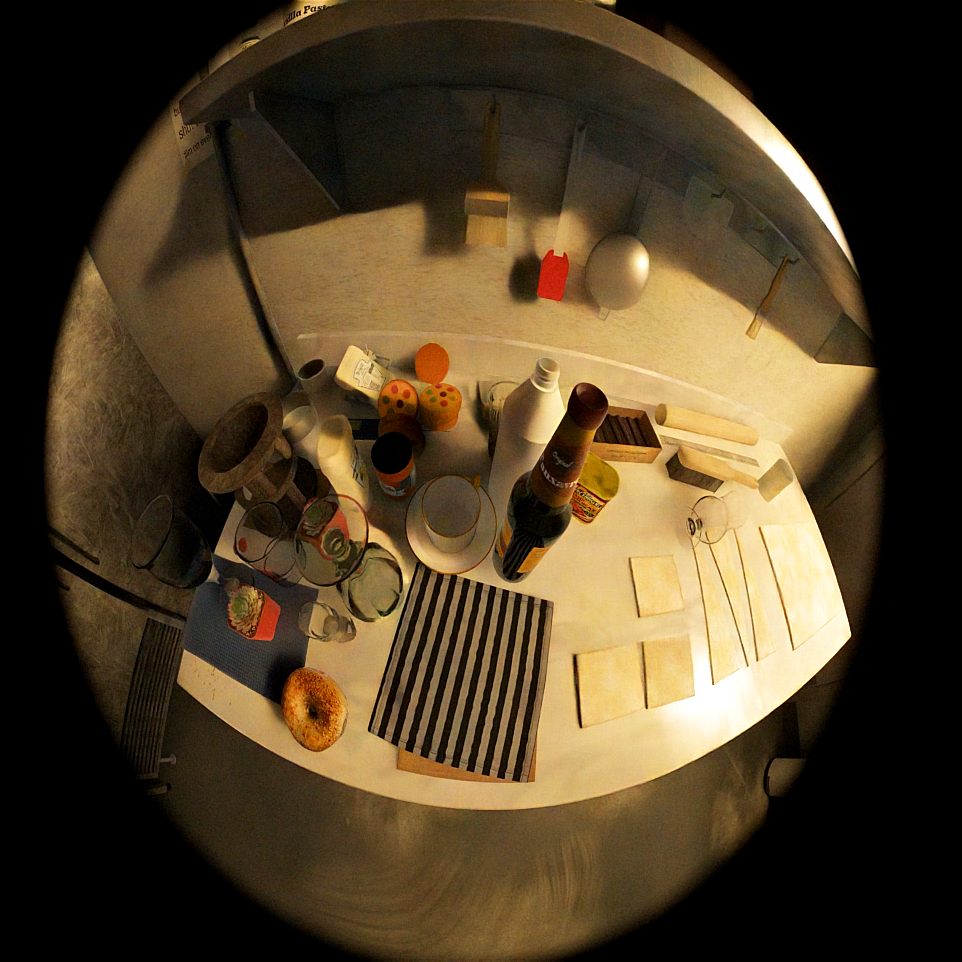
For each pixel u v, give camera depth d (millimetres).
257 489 293
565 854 539
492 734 247
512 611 334
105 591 357
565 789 208
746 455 532
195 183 244
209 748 592
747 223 239
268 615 271
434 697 269
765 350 403
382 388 471
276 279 448
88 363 285
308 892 355
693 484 455
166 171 194
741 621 294
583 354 540
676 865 376
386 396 452
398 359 585
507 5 67
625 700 260
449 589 348
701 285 368
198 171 229
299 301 494
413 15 74
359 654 292
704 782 583
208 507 948
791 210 118
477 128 266
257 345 575
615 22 59
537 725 252
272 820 510
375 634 309
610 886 407
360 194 344
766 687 219
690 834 449
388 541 380
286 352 582
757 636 272
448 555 365
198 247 347
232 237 356
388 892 433
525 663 296
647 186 279
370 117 250
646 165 253
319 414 514
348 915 331
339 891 395
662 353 506
